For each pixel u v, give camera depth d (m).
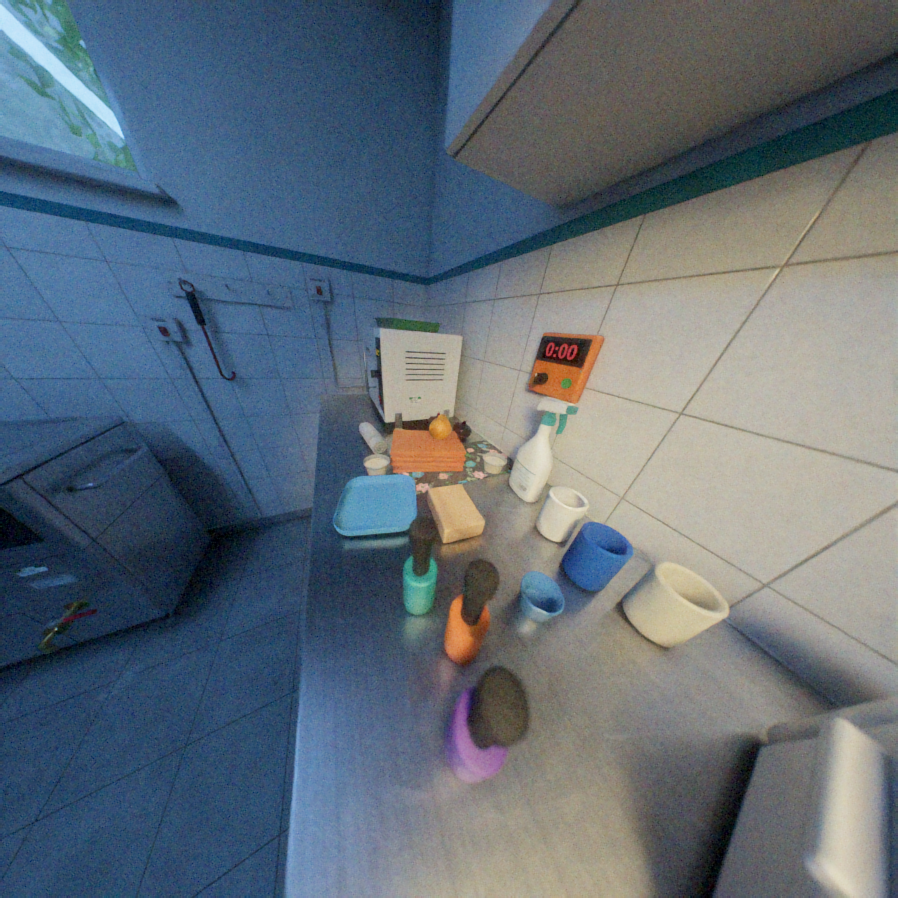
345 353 1.165
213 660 0.885
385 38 0.754
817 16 0.185
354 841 0.177
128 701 0.776
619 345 0.432
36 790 0.624
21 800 0.610
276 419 1.182
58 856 0.553
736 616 0.345
